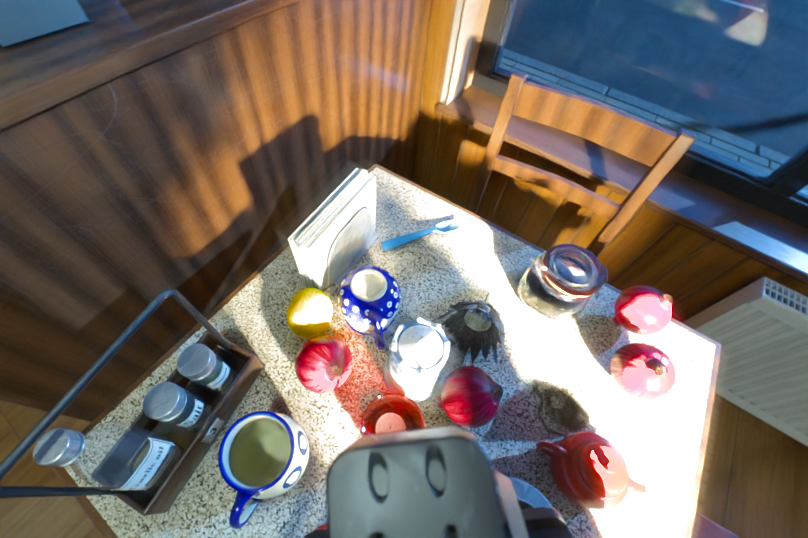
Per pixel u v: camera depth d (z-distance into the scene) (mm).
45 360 524
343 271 565
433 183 1397
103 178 464
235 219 717
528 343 515
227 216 694
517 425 450
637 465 426
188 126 527
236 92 565
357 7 680
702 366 503
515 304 551
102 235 503
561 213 1125
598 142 738
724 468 1074
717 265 922
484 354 486
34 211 416
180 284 682
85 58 384
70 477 396
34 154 387
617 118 683
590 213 1059
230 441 357
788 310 777
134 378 704
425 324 405
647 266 1059
